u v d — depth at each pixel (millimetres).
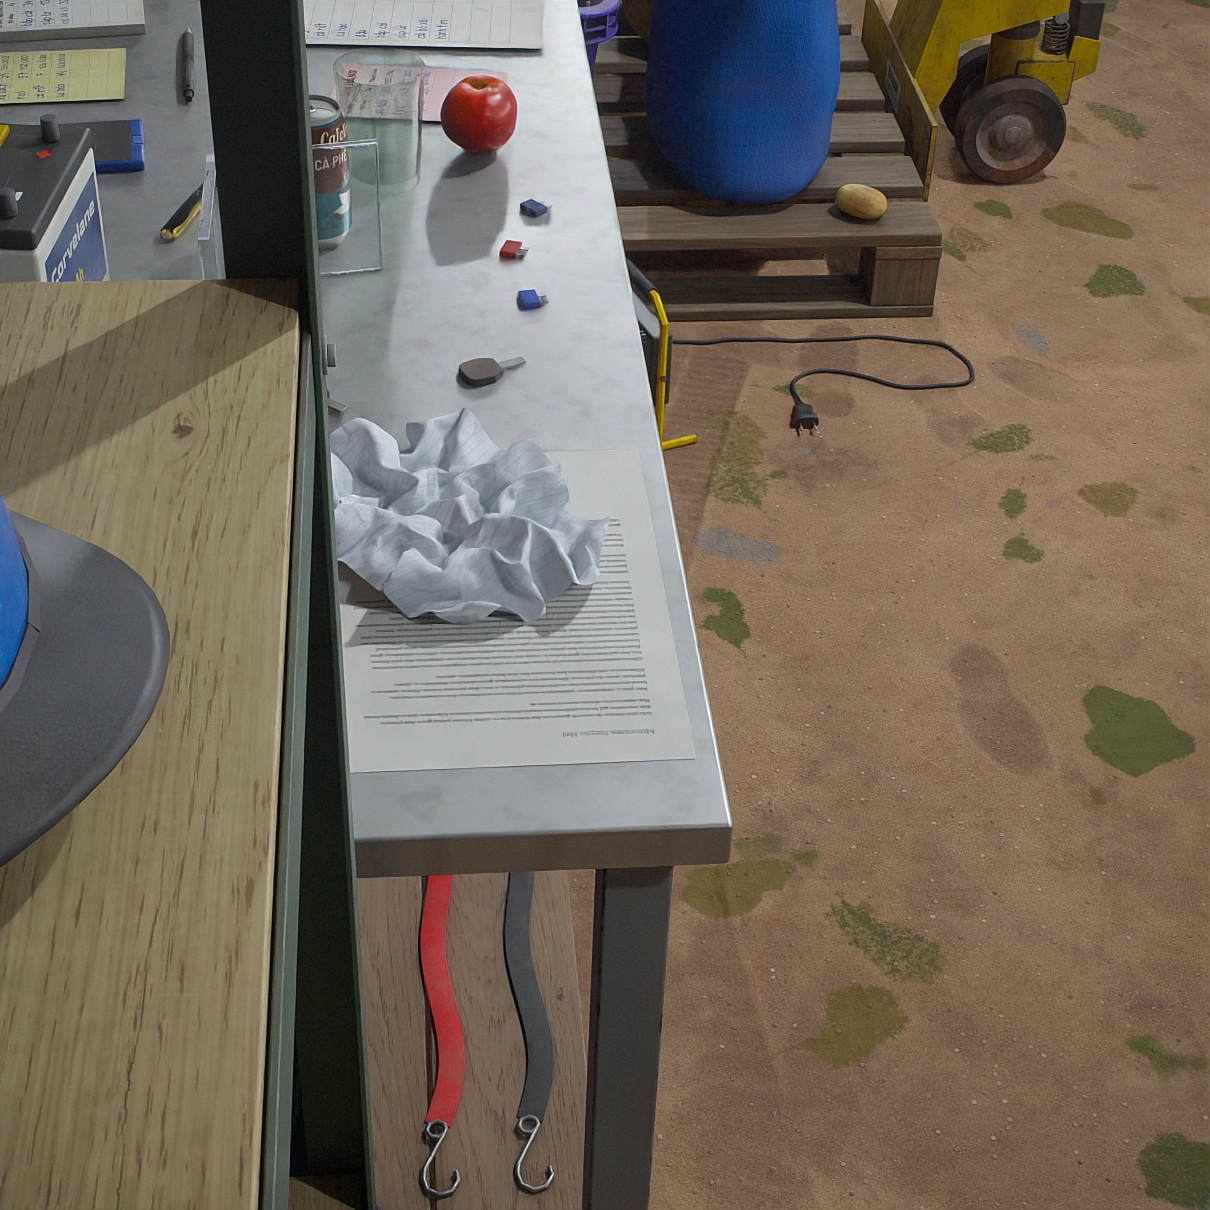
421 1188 1677
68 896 540
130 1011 511
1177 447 2921
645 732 1165
